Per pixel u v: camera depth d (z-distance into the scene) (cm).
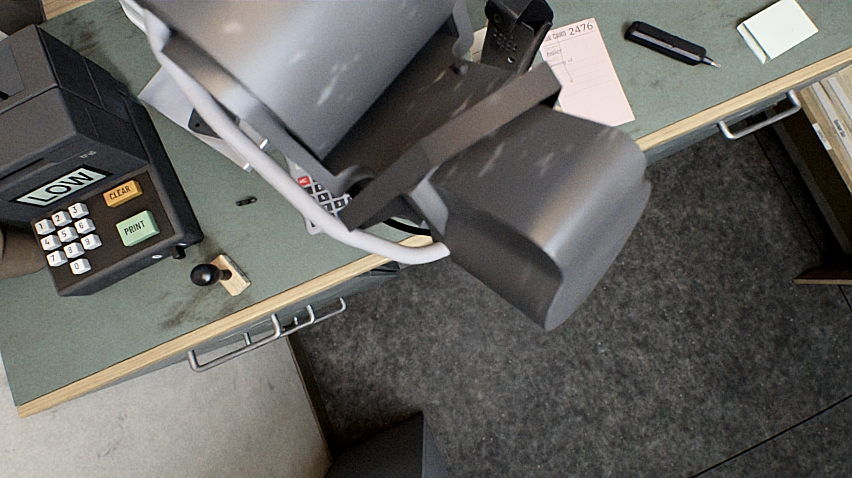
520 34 40.3
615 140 7.5
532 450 135.3
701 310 140.9
